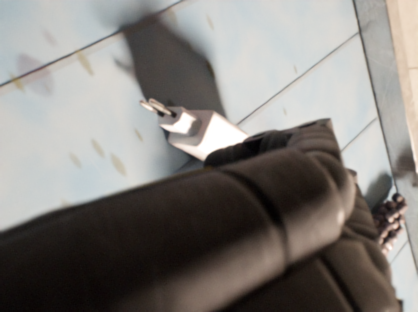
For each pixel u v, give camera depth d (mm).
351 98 400
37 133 217
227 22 288
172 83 266
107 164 245
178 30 263
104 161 243
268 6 311
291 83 340
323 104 373
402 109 411
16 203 216
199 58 277
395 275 518
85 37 226
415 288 562
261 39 311
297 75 344
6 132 208
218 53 286
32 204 221
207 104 286
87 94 231
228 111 300
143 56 250
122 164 249
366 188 443
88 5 225
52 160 224
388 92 411
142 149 258
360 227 65
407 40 462
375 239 64
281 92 333
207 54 280
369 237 64
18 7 205
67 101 225
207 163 98
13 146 211
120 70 241
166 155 270
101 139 240
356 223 66
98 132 238
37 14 210
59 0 216
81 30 224
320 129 74
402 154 447
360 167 429
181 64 268
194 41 272
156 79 258
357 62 398
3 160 209
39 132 218
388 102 418
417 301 572
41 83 215
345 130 402
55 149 224
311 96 360
